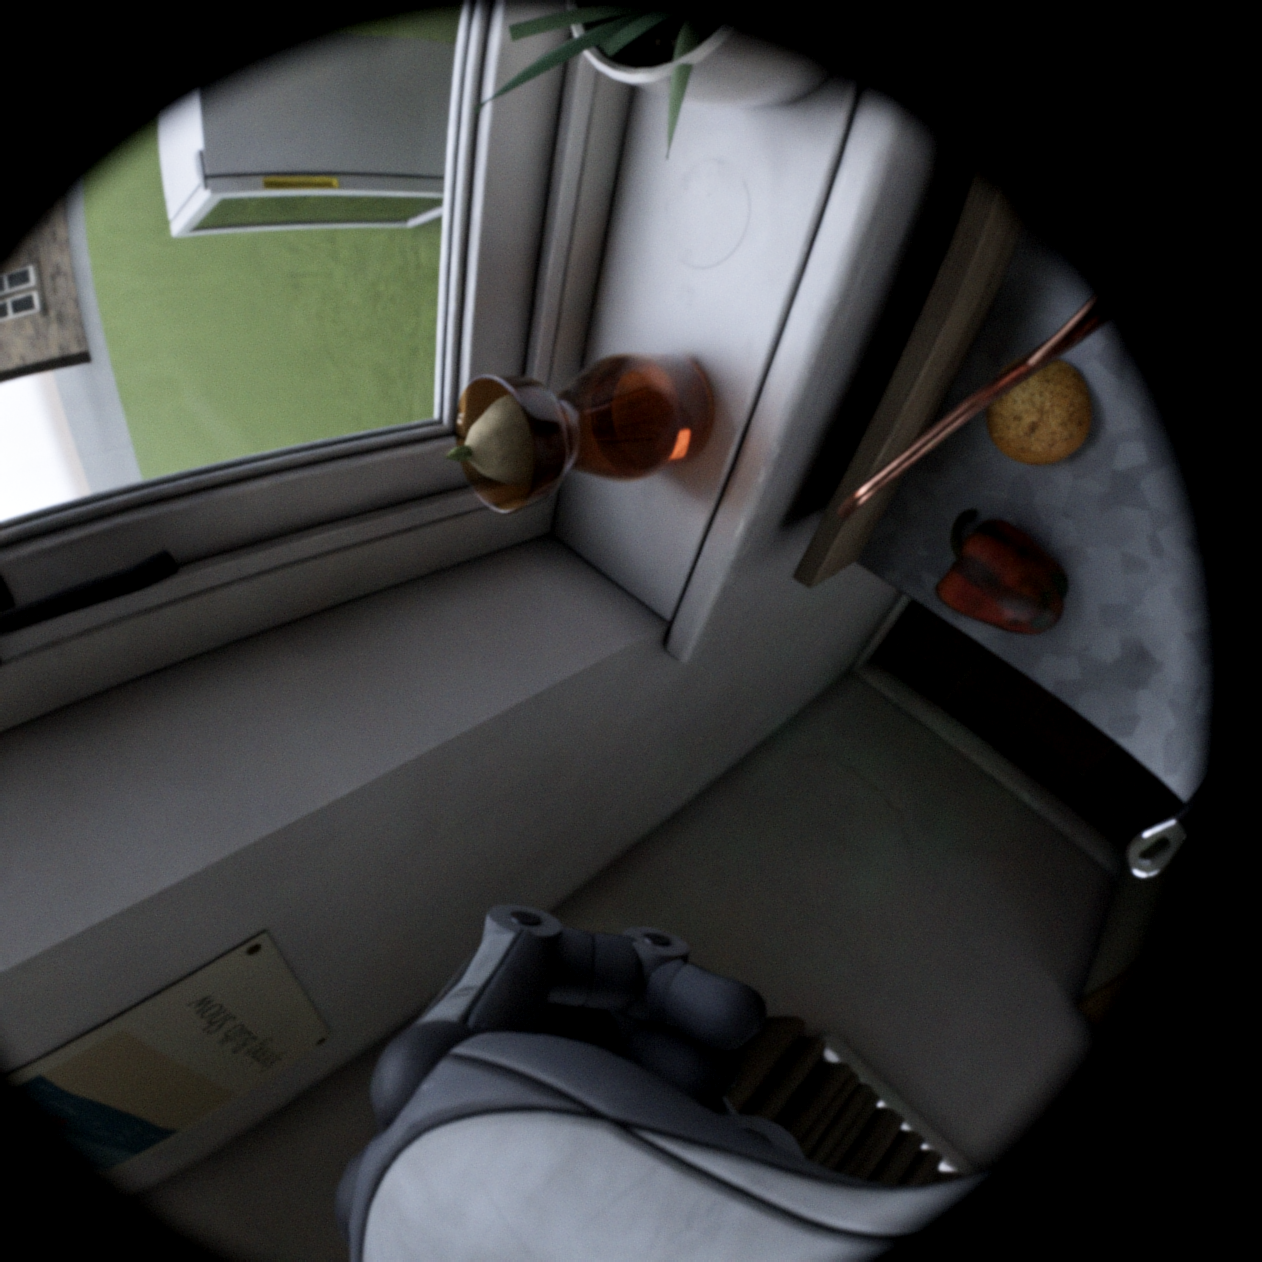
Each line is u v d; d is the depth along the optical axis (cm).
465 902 56.6
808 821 102.3
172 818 29.2
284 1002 43.4
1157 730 37.3
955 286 31.3
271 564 36.4
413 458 40.3
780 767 110.4
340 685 37.3
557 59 20.9
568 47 20.7
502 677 39.8
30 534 27.9
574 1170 5.1
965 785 113.7
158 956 29.5
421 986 65.5
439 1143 5.9
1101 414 33.7
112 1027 30.2
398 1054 7.2
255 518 35.4
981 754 118.2
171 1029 34.7
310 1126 61.5
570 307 39.0
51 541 28.2
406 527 41.9
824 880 94.2
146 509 31.1
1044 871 100.6
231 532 34.8
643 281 36.0
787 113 25.2
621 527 46.1
